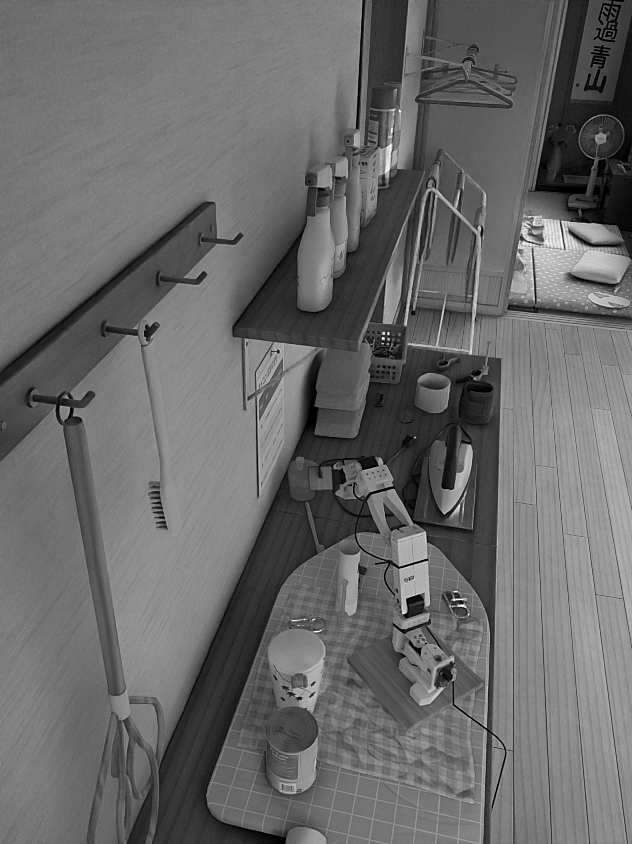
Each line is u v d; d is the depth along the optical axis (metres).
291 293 1.353
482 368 2.252
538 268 4.904
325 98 1.696
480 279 4.352
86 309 0.725
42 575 0.734
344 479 1.314
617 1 6.451
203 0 0.931
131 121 0.787
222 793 1.102
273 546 1.600
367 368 1.987
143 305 0.844
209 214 1.013
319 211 1.226
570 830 1.861
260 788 1.110
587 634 2.394
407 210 1.789
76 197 0.700
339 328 1.235
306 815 1.077
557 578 2.603
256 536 1.618
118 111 0.757
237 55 1.081
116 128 0.757
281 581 1.514
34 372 0.643
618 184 5.660
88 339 0.729
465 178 4.073
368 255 1.526
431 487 1.741
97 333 0.745
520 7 3.610
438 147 4.021
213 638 1.387
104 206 0.755
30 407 0.642
